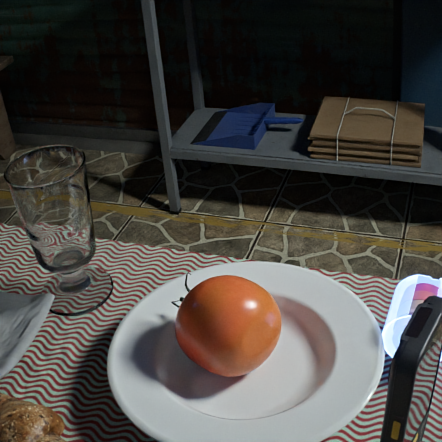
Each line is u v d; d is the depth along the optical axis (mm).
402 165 1896
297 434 460
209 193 2329
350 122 1971
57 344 602
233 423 477
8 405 484
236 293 511
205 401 521
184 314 520
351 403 479
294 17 2220
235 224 2157
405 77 2090
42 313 623
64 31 2533
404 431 374
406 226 2076
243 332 500
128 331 565
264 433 465
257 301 513
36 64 2666
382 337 535
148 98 2595
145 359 539
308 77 2334
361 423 501
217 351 501
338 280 650
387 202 2198
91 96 2673
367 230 2075
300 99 2406
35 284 679
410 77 2084
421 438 458
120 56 2533
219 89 2478
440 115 2123
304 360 551
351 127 1943
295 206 2219
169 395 506
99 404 537
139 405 494
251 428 471
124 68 2550
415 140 1852
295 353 559
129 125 2699
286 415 480
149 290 659
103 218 2248
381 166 1907
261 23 2275
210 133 2148
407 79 2092
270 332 517
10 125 2881
